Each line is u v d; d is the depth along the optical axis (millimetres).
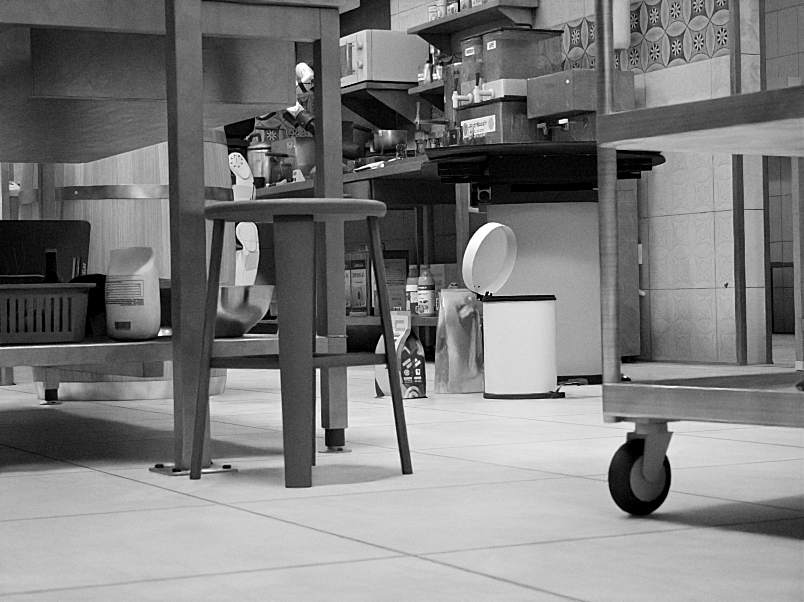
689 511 2298
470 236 8580
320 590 1738
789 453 3077
